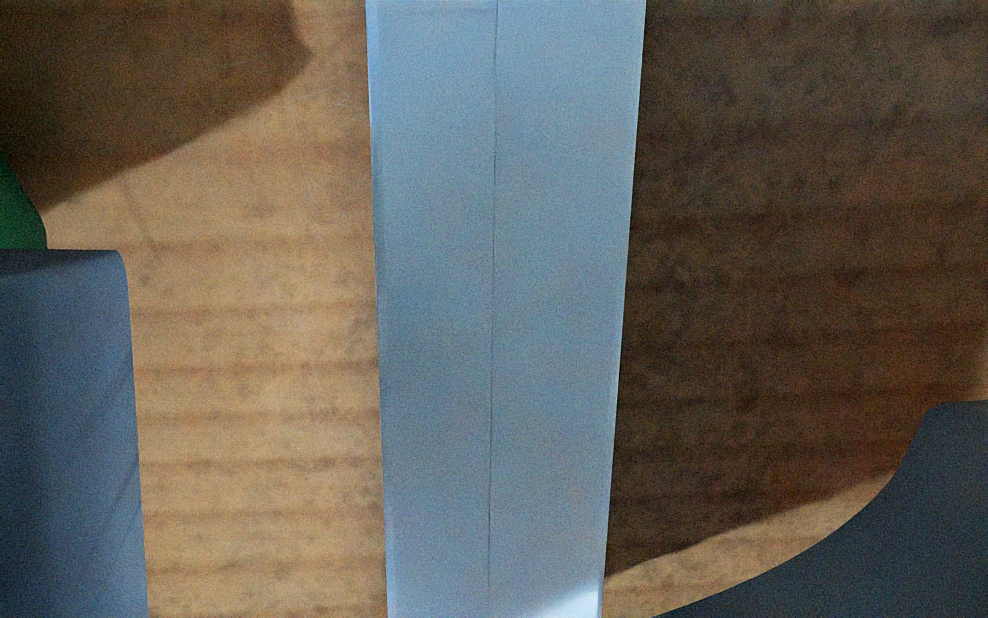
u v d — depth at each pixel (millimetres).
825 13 192
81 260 108
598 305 126
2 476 95
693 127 199
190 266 202
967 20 195
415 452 133
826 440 232
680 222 207
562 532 140
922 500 59
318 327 209
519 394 131
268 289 205
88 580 111
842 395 228
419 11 110
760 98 198
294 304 207
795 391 226
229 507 225
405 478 134
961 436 72
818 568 51
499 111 115
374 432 221
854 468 236
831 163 205
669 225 207
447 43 112
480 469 135
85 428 110
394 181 118
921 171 207
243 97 189
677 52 193
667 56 193
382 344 126
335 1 183
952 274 217
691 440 229
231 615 238
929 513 58
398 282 123
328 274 205
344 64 188
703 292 214
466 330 126
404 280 123
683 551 242
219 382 213
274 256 202
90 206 195
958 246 215
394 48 111
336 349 212
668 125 198
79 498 108
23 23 180
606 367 130
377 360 214
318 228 201
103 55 184
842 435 232
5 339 94
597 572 144
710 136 200
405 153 116
